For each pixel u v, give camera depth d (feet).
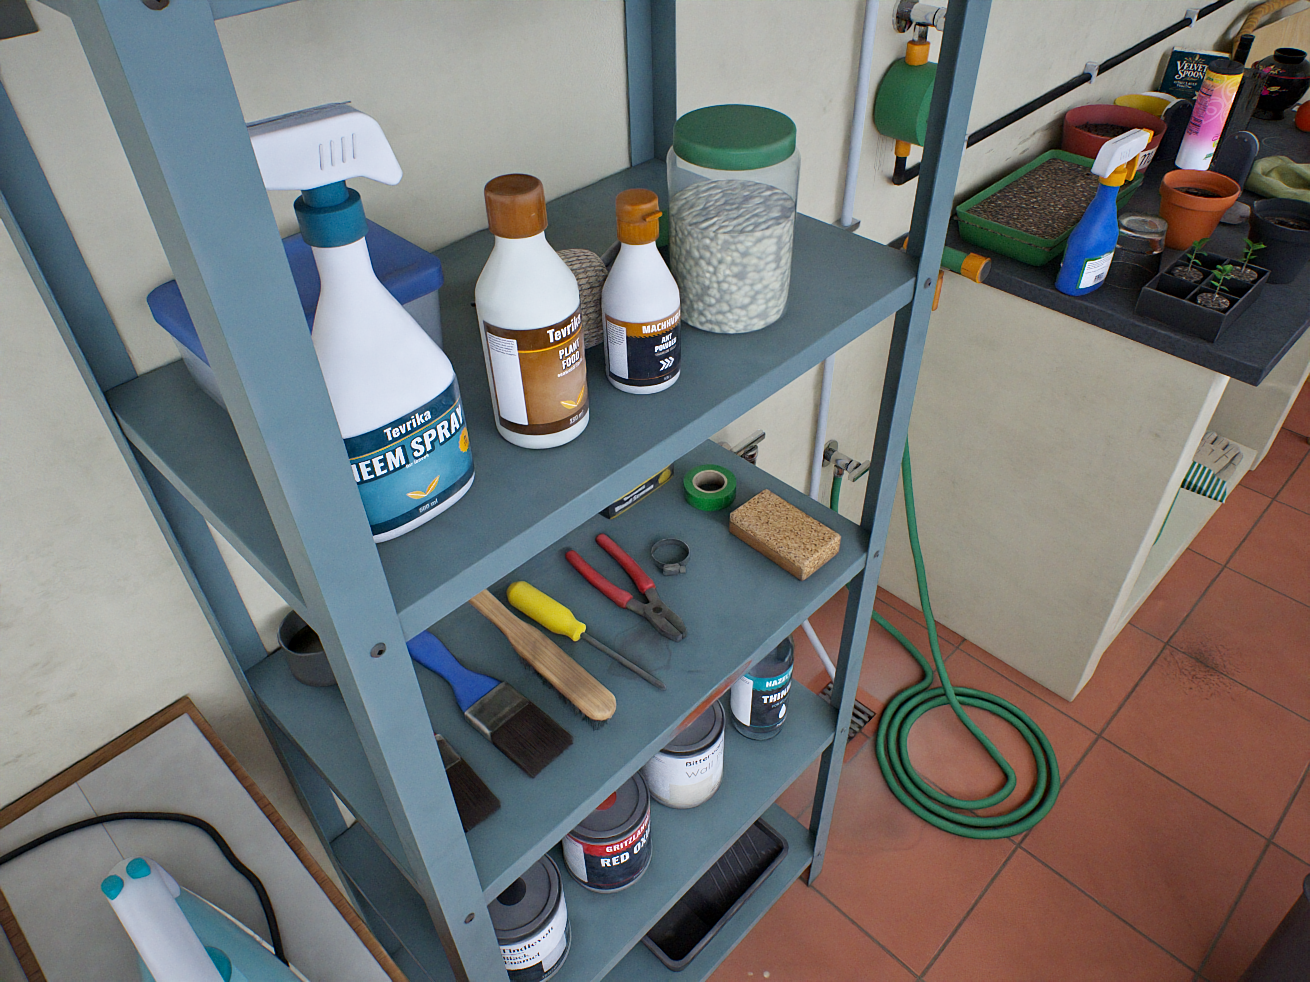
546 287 1.892
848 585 6.212
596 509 2.078
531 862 2.635
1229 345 4.257
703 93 3.414
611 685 3.005
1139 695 5.994
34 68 1.954
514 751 2.782
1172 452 4.644
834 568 3.367
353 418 1.711
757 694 3.896
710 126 2.255
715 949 4.557
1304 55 5.984
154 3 1.020
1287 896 5.022
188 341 2.076
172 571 2.740
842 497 6.020
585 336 2.308
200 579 2.798
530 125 2.927
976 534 5.825
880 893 5.077
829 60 3.855
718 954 4.539
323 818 3.722
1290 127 6.121
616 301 2.129
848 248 2.814
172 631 2.835
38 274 2.031
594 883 3.603
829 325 2.497
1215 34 7.071
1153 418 4.628
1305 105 5.963
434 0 2.514
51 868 2.516
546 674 2.909
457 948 2.532
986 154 5.261
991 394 5.237
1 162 1.971
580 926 3.545
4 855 2.526
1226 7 6.973
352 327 1.646
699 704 2.968
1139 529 4.989
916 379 2.997
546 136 2.991
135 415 2.259
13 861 2.533
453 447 1.911
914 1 4.059
